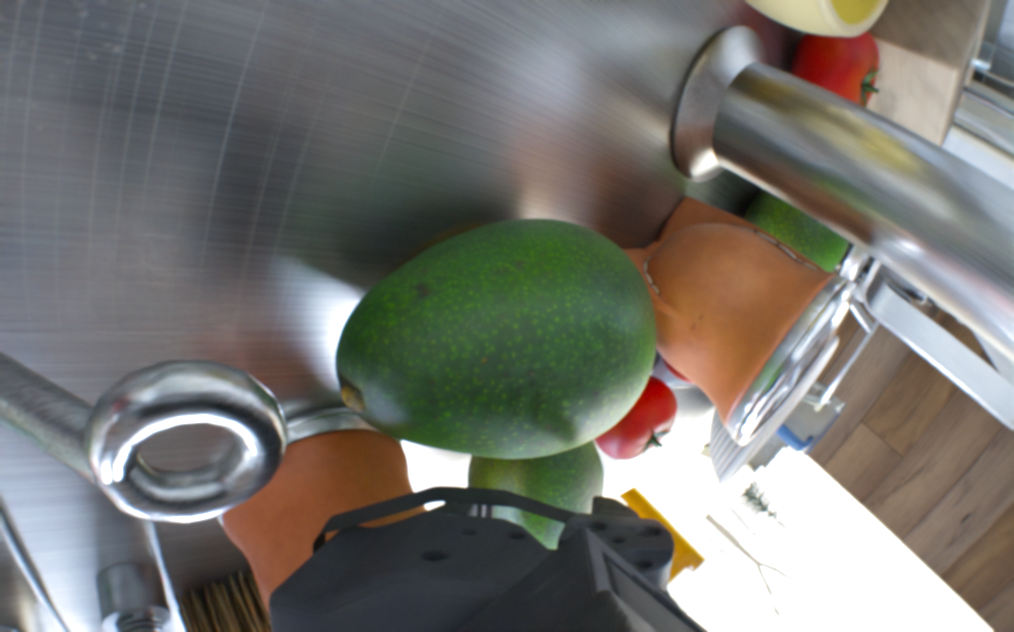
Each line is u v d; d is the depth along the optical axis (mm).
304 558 118
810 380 602
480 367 102
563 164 158
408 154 121
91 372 95
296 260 119
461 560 64
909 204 120
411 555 64
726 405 165
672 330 182
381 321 104
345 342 107
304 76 92
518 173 148
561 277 112
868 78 185
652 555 68
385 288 110
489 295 107
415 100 113
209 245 101
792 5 101
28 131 60
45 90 59
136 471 56
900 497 1064
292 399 146
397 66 104
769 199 245
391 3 93
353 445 151
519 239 119
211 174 92
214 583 171
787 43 199
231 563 175
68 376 91
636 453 276
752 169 174
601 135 160
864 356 1196
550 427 112
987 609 785
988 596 794
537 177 154
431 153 125
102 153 73
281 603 59
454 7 102
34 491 96
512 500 92
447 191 136
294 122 98
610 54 140
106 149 73
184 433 125
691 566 1505
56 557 112
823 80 185
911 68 191
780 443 3640
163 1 65
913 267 127
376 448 159
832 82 182
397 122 114
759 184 180
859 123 133
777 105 154
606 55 139
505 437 111
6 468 87
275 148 98
